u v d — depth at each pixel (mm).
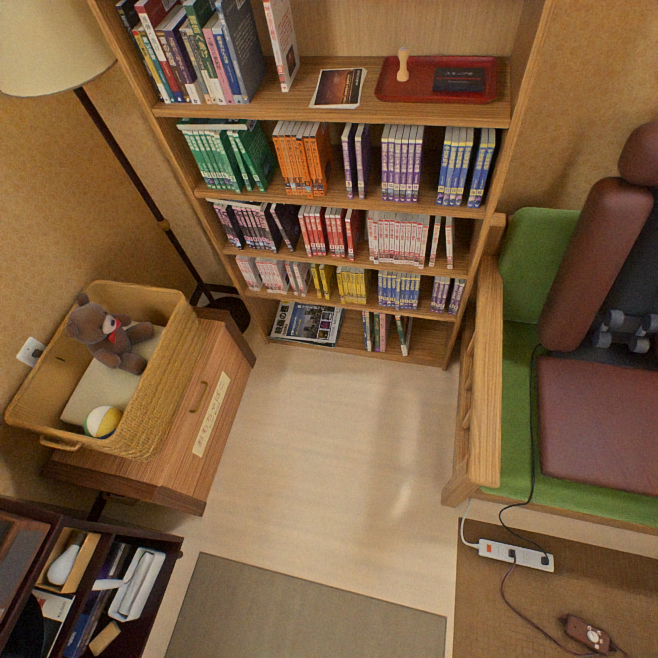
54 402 1197
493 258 1283
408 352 1690
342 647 1257
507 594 1285
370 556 1382
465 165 888
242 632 1303
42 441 1045
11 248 1090
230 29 769
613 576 1281
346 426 1629
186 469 1333
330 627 1286
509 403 1196
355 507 1469
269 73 946
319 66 939
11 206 1076
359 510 1462
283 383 1757
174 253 1803
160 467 1196
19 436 1184
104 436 1074
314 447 1598
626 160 849
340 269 1311
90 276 1362
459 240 1241
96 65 902
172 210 1599
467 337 1465
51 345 1168
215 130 958
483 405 1041
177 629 1325
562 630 1225
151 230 1633
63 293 1267
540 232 1091
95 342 1112
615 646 1189
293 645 1272
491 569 1324
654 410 1089
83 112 1252
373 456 1557
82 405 1197
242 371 1678
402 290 1325
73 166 1243
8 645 909
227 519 1491
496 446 984
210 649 1288
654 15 784
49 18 817
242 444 1634
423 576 1336
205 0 771
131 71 845
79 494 1438
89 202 1318
